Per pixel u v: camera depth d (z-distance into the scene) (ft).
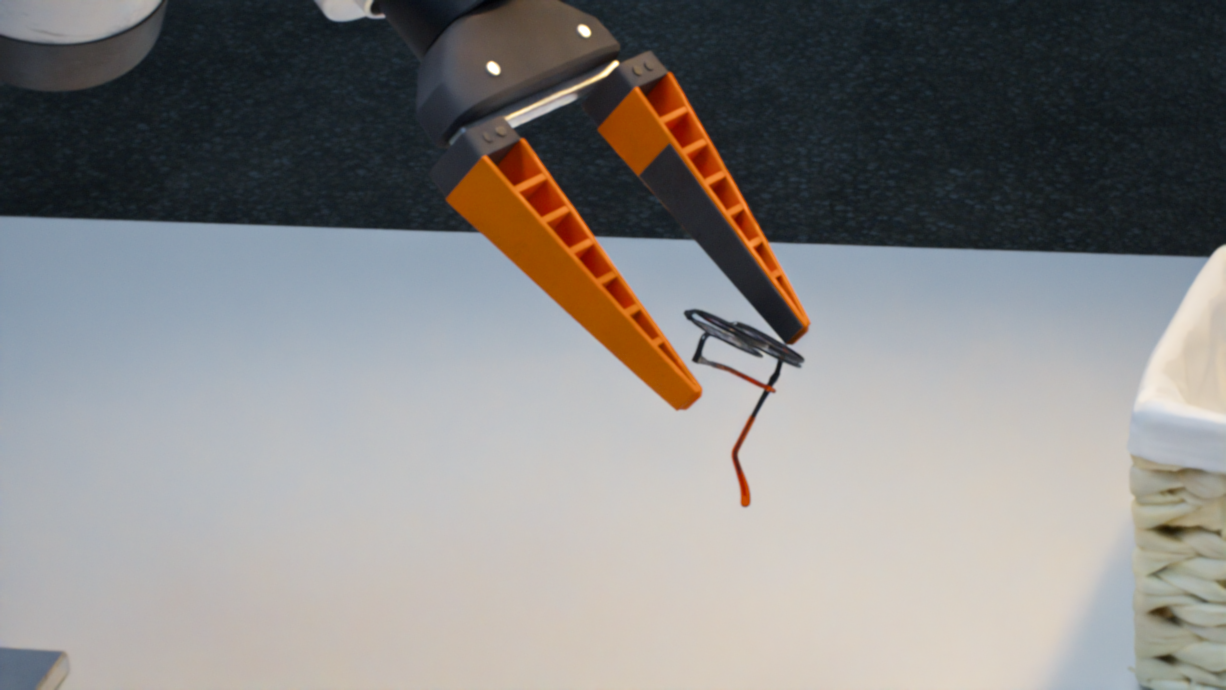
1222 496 3.972
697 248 6.010
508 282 5.853
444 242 6.097
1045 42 16.229
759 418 5.146
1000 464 4.923
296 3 17.601
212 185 14.278
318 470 4.993
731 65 16.006
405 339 5.570
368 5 3.588
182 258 6.055
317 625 4.437
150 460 5.058
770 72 15.849
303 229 6.207
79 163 14.683
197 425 5.200
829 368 5.359
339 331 5.623
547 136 14.868
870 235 13.255
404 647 4.358
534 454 5.028
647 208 13.728
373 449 5.071
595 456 5.011
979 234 13.219
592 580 4.552
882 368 5.351
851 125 14.875
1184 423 3.925
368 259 6.012
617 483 4.900
